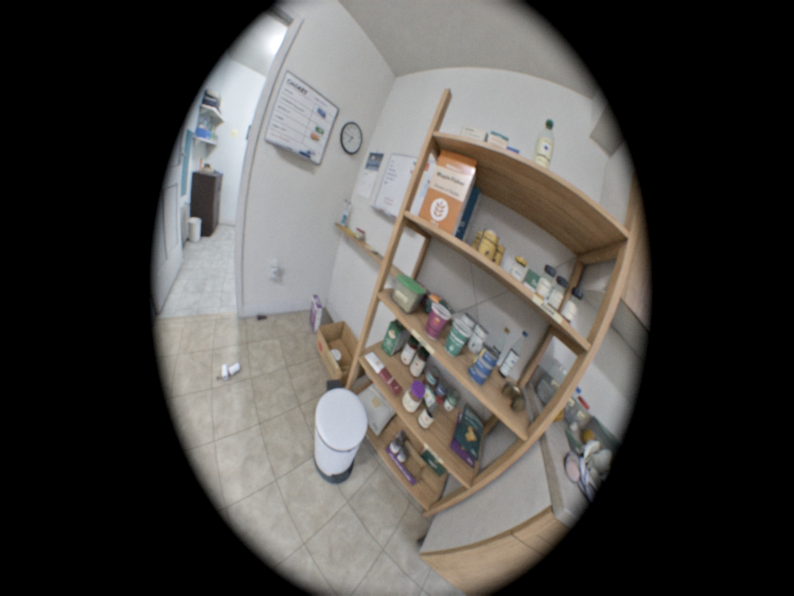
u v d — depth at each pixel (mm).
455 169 560
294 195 1017
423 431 625
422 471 713
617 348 291
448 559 260
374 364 812
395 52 814
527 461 306
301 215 1142
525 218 627
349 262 1490
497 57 502
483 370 478
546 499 155
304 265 1364
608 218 186
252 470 365
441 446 586
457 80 763
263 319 1107
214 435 318
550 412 298
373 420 855
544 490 178
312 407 856
